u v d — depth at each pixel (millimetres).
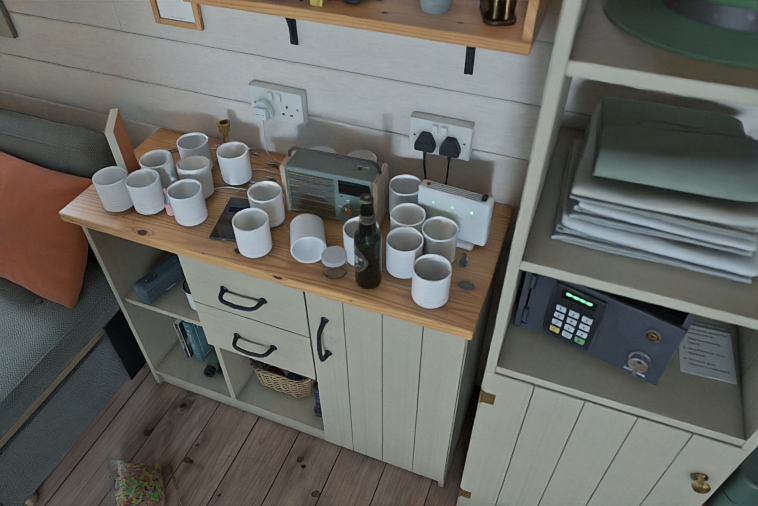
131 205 1440
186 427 1897
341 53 1339
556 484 1377
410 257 1218
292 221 1316
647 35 756
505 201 1448
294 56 1391
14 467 1591
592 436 1200
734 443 1064
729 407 1099
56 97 1807
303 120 1468
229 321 1516
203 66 1511
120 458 1821
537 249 979
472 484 1530
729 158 886
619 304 1049
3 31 1671
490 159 1382
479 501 1581
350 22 1069
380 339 1323
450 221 1278
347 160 1354
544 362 1175
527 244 988
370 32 1278
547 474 1362
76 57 1659
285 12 1104
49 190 1596
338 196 1352
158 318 1902
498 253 1330
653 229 929
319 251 1319
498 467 1423
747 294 904
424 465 1654
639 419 1110
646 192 907
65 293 1680
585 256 966
